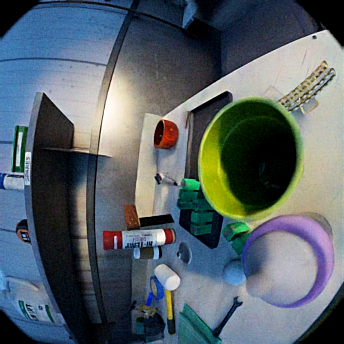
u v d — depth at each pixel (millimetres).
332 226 90
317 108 109
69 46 403
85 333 381
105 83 507
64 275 359
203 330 219
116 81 527
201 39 679
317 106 109
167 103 639
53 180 337
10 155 371
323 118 104
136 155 607
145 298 680
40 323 397
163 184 551
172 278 353
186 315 289
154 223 419
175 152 477
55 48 377
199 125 350
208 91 324
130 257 642
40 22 290
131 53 530
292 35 220
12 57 283
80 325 360
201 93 353
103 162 551
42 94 201
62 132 368
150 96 601
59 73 415
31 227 215
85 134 507
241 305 171
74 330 275
